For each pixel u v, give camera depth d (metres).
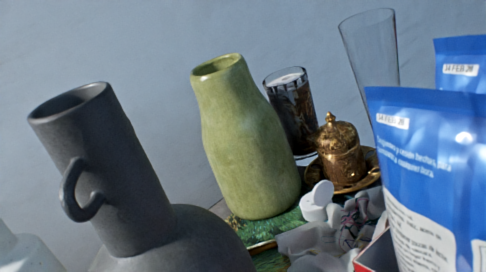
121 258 0.426
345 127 0.643
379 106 0.335
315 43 1.089
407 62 1.331
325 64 1.123
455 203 0.285
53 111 0.410
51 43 0.730
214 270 0.426
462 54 0.362
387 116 0.327
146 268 0.413
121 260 0.425
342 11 1.127
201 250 0.429
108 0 0.773
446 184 0.288
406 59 1.326
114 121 0.382
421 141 0.302
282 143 0.633
